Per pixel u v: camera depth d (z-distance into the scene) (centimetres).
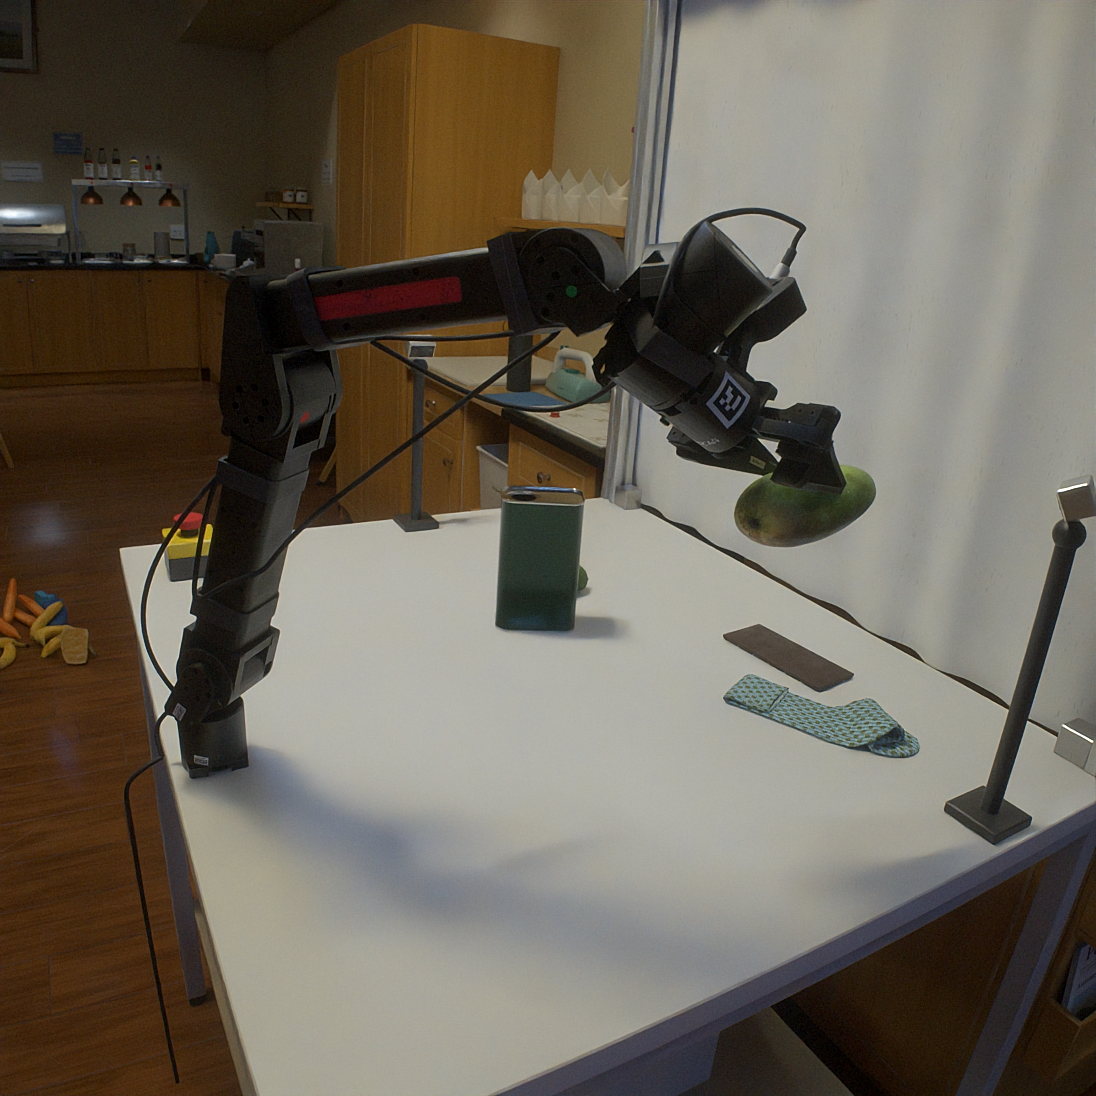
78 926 170.5
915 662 112.5
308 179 610.3
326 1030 55.0
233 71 692.9
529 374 264.6
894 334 114.1
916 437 111.1
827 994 149.8
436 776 82.5
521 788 81.8
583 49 288.2
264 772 80.7
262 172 731.3
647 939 65.0
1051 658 97.2
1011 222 96.9
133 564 122.9
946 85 101.7
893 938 73.6
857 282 116.2
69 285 626.1
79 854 190.2
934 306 106.7
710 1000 60.2
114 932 170.3
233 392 64.1
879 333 115.7
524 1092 53.2
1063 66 87.8
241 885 66.7
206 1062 145.1
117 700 251.6
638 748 89.6
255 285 61.5
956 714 100.3
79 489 425.4
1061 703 96.9
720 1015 61.6
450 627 112.4
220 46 681.5
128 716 244.4
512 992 59.4
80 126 651.8
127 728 238.8
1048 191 91.6
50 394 617.5
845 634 119.2
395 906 66.3
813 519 64.4
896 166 109.0
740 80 131.8
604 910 67.6
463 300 58.5
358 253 344.6
